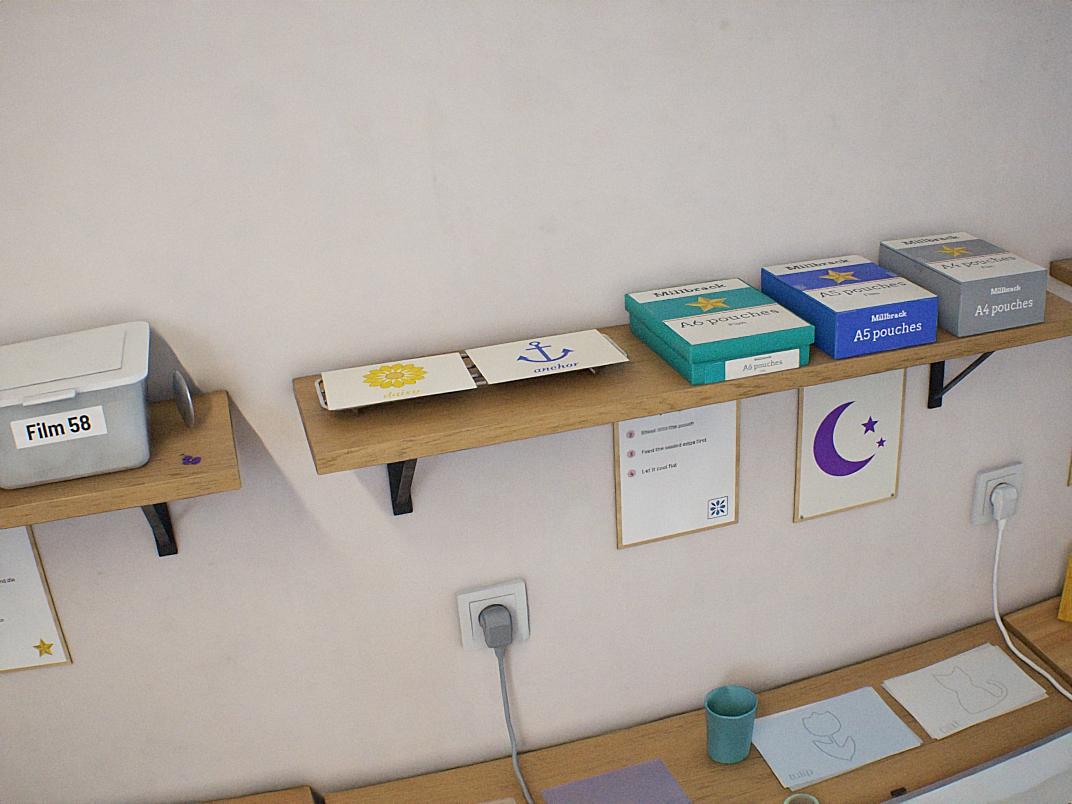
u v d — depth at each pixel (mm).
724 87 1247
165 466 1040
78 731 1299
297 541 1295
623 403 1121
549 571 1407
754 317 1187
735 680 1564
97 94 1056
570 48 1183
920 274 1273
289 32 1093
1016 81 1355
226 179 1128
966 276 1215
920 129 1338
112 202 1100
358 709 1401
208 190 1127
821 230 1348
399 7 1116
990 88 1347
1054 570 1696
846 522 1519
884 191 1354
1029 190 1420
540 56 1177
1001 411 1537
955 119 1348
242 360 1202
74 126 1060
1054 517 1651
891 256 1327
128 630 1272
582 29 1179
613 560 1428
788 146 1296
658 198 1273
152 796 1363
